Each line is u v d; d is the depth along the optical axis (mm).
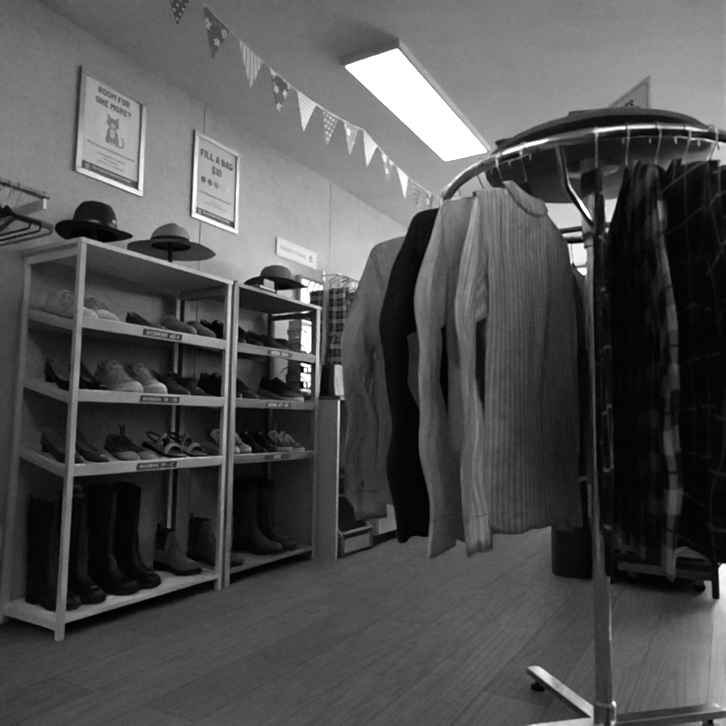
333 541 3300
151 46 2747
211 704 1610
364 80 2934
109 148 2720
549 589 2772
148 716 1540
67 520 2088
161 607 2429
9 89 2347
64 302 2260
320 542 3341
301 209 3963
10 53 2356
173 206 3033
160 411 2917
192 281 2774
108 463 2232
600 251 965
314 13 2509
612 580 2872
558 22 2544
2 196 2310
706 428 992
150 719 1525
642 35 2621
